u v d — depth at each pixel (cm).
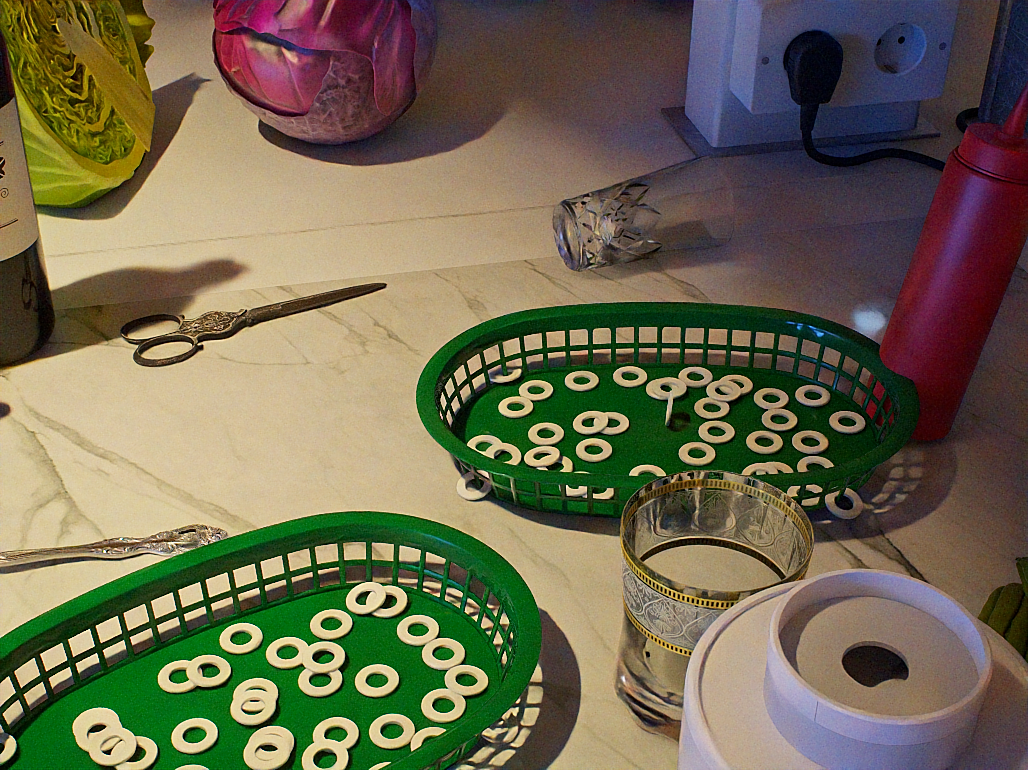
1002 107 113.0
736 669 53.0
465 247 105.3
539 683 71.0
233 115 122.4
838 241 106.8
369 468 84.3
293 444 86.0
